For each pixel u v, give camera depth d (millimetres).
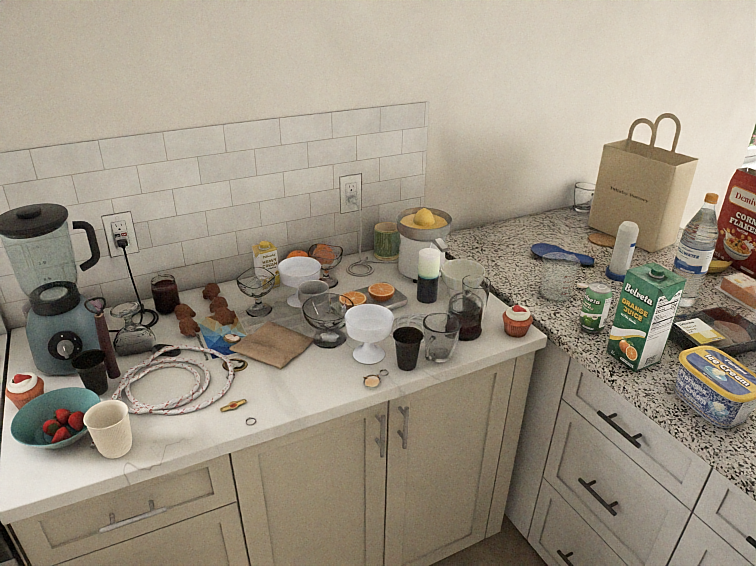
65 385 1259
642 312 1248
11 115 1239
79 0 1200
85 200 1391
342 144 1640
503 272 1722
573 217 2091
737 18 2153
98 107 1314
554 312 1530
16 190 1309
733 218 1732
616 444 1375
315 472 1337
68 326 1243
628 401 1271
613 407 1369
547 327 1472
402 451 1436
